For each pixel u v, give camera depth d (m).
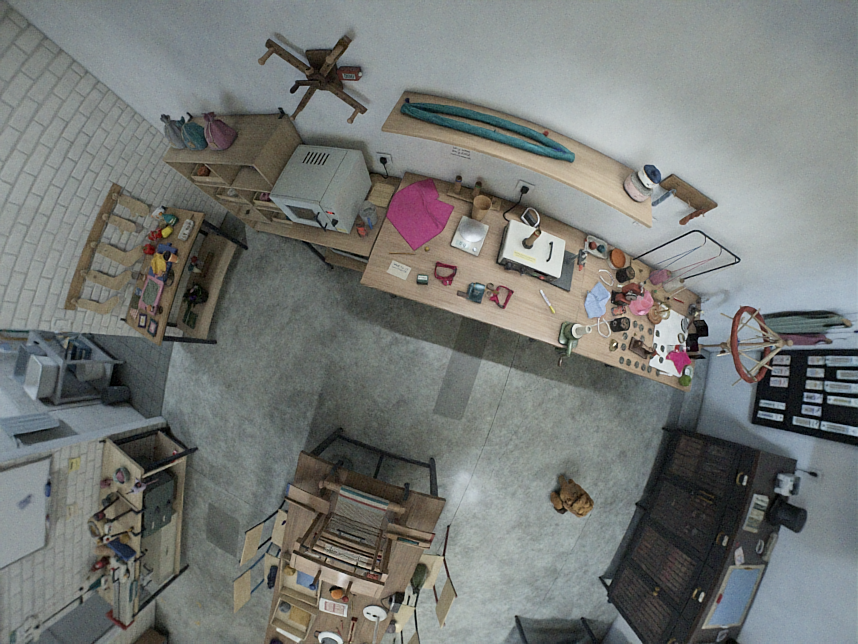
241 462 2.032
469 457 2.042
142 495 1.312
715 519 1.109
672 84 0.418
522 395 2.095
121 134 0.993
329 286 2.210
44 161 0.679
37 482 0.839
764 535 0.916
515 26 0.460
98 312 1.187
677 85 0.413
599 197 0.755
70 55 0.583
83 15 0.431
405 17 0.506
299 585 1.216
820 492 0.800
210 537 1.913
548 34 0.450
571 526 1.927
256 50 0.651
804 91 0.258
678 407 2.037
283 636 1.151
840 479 0.728
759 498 0.947
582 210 1.184
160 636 1.601
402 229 1.356
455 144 0.786
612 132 0.669
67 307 0.983
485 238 1.350
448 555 1.921
